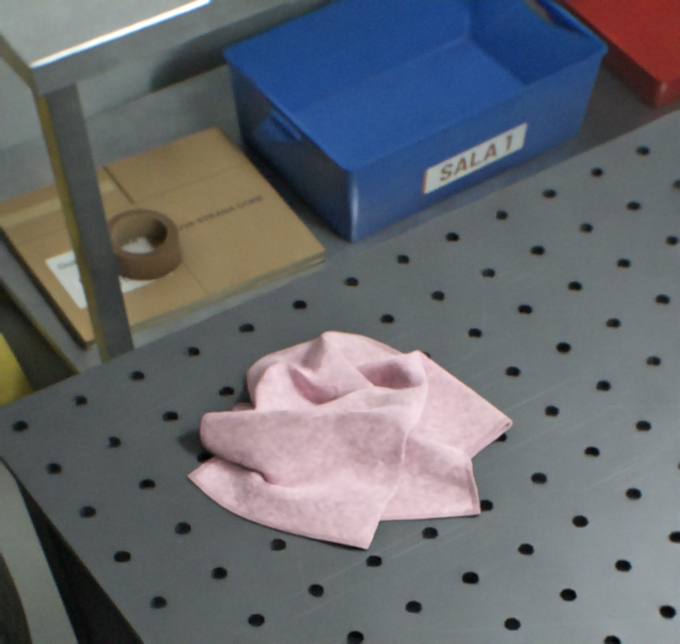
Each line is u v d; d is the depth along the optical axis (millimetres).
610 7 2443
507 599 1121
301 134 2082
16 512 2215
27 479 1166
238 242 2148
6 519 2209
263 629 1103
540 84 2118
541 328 1255
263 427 1150
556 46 2239
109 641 1500
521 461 1185
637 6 2446
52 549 1322
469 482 1155
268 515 1146
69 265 2118
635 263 1293
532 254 1296
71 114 1524
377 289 1272
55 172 1608
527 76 2332
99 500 1157
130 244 2141
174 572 1126
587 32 2169
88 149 1574
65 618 2127
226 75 2350
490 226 1311
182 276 2113
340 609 1113
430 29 2342
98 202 1643
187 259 2129
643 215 1321
